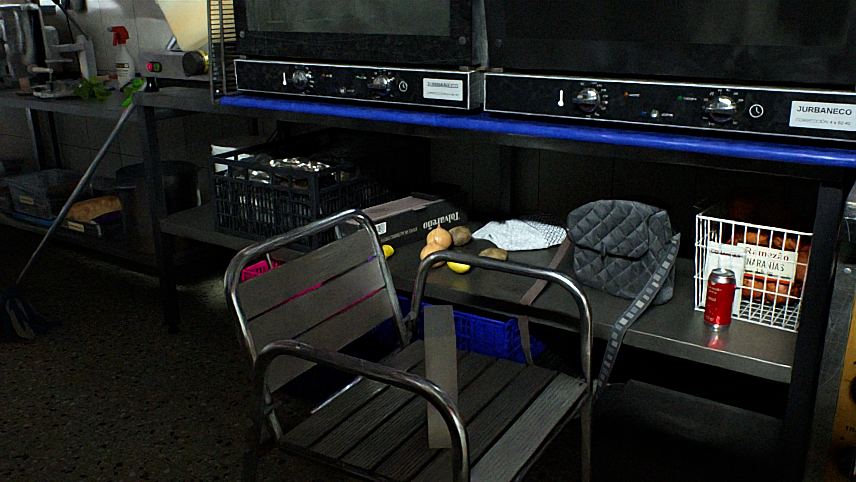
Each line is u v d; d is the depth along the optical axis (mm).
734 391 2260
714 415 1882
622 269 1839
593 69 1518
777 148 1351
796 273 1740
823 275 1439
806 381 1509
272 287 1361
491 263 1513
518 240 2238
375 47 1799
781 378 1543
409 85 1772
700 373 2348
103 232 3100
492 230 2393
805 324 1481
